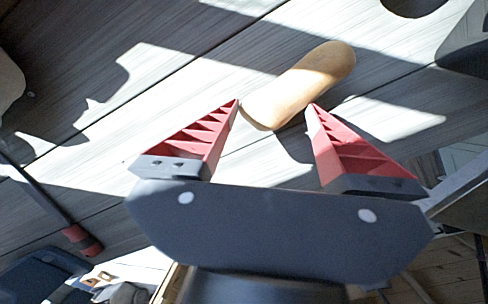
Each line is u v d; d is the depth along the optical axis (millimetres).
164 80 184
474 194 316
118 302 1870
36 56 175
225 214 56
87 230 306
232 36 166
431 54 166
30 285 301
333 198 63
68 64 178
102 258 348
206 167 87
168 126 208
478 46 133
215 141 97
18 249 340
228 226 53
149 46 169
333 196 63
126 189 258
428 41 161
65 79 185
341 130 124
